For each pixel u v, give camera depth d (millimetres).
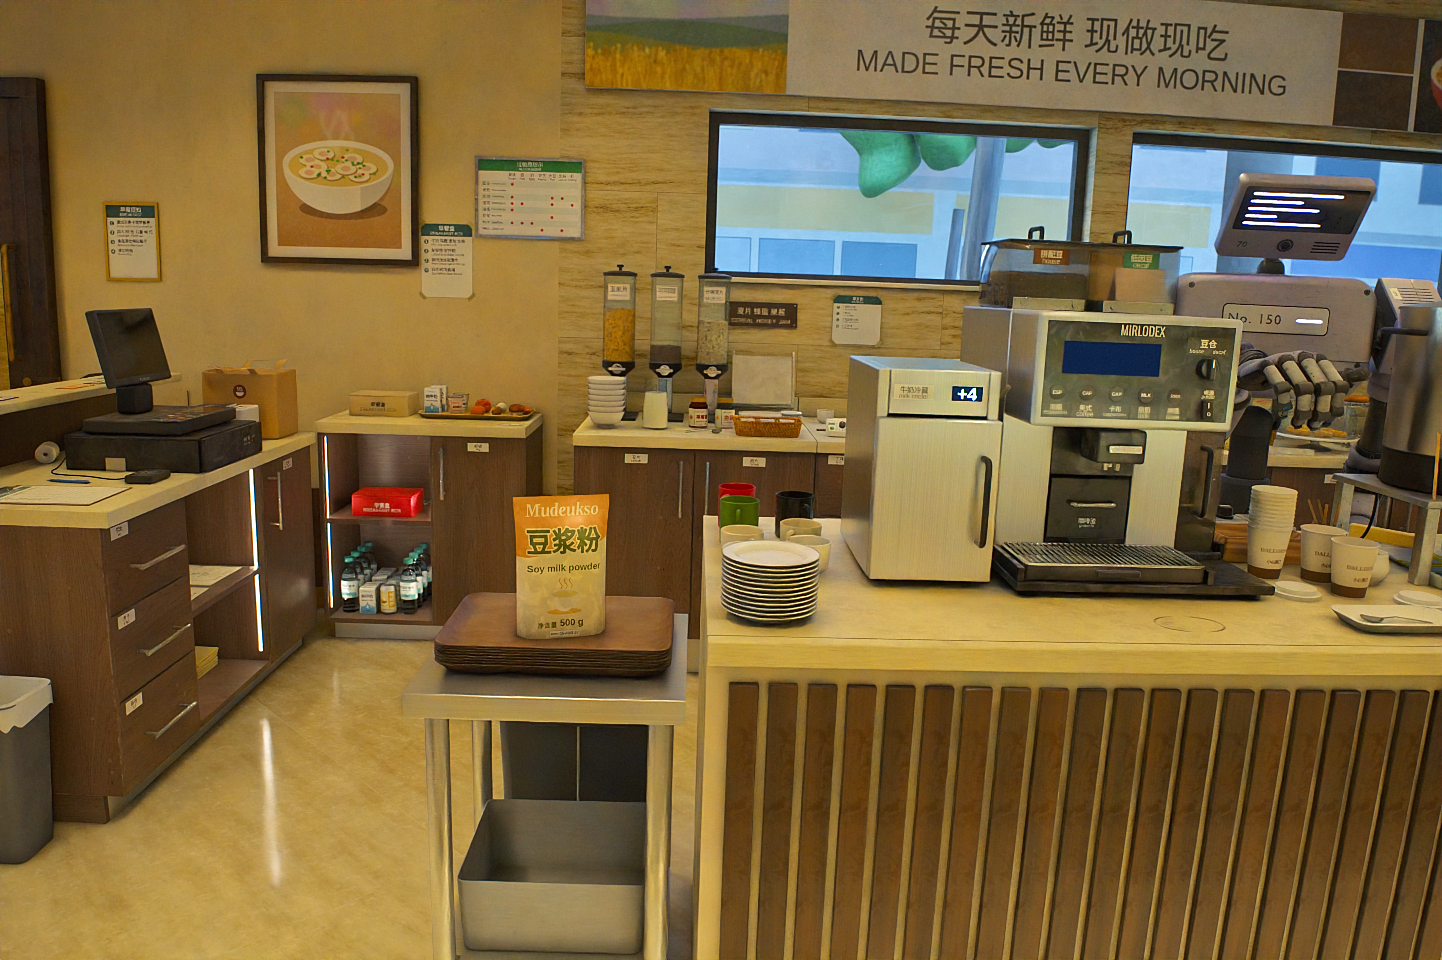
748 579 1572
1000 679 1542
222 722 3186
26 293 4052
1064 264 1890
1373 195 2432
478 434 3794
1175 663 1523
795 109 4043
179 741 2825
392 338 4170
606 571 3643
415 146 4010
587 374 4215
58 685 2480
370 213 4066
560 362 4203
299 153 4017
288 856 2456
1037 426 1874
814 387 4245
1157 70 4013
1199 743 1554
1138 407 1707
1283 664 1528
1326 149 4200
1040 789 1561
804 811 1559
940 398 1770
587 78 3974
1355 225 2506
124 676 2532
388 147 4022
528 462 3892
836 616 1635
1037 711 1548
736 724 1530
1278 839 1588
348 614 3979
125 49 3937
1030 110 4062
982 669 1517
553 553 1651
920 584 1832
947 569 1795
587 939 1680
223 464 3035
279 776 2856
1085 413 1707
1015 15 3965
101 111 3978
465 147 4040
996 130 4160
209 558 3396
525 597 1658
